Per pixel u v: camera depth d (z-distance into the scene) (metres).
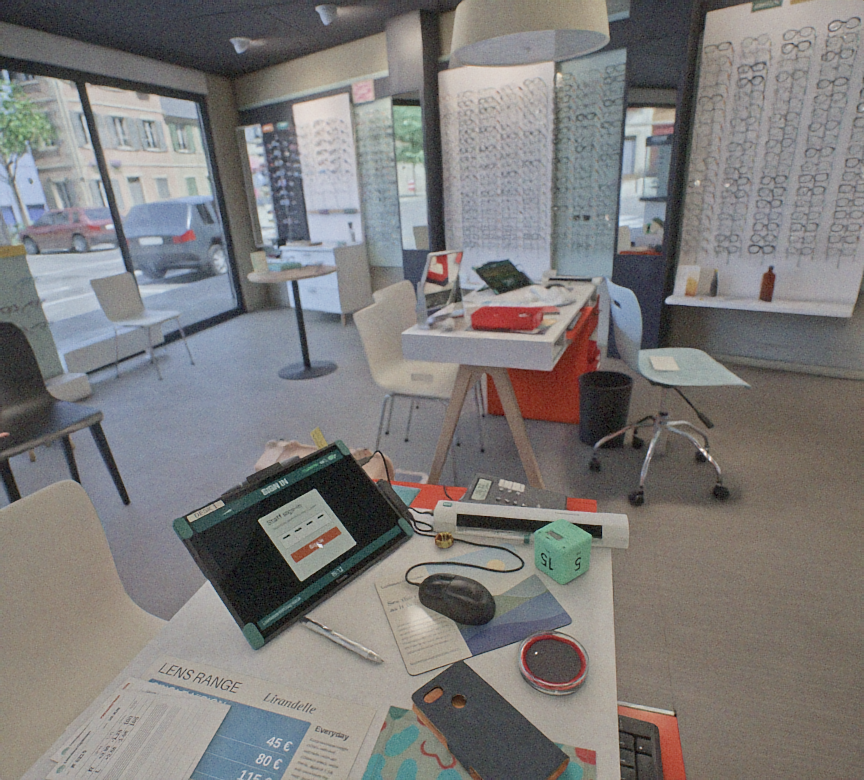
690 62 3.137
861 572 1.773
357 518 0.840
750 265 3.355
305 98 5.187
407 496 1.182
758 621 1.611
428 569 0.792
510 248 4.344
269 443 1.981
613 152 3.676
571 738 0.542
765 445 2.605
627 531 0.800
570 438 2.808
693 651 1.526
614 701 0.577
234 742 0.559
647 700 1.394
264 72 5.511
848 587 1.715
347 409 3.372
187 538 0.712
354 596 0.752
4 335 2.345
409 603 0.730
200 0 3.502
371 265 5.429
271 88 5.525
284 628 0.695
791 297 3.279
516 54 2.161
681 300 3.479
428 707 0.563
